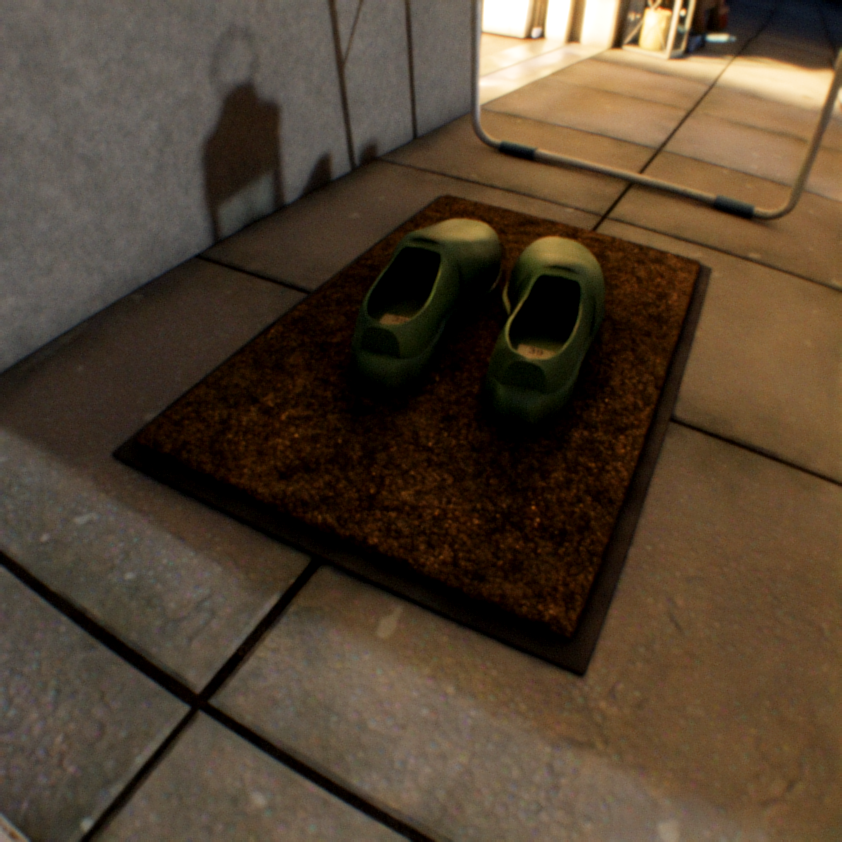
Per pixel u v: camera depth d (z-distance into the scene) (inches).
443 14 39.55
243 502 17.95
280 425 19.71
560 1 75.03
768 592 16.53
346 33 31.94
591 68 66.78
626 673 14.71
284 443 19.13
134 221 25.00
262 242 30.28
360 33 32.96
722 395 23.01
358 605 15.87
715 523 18.35
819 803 12.23
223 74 25.93
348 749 13.14
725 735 13.51
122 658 14.43
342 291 25.82
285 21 27.74
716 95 62.45
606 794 12.55
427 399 20.97
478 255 23.95
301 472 18.29
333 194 34.96
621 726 13.71
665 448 20.69
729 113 56.68
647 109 54.29
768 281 30.26
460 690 14.29
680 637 15.47
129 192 24.19
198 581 16.13
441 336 22.04
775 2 217.28
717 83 67.83
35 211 20.80
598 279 22.61
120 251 24.95
